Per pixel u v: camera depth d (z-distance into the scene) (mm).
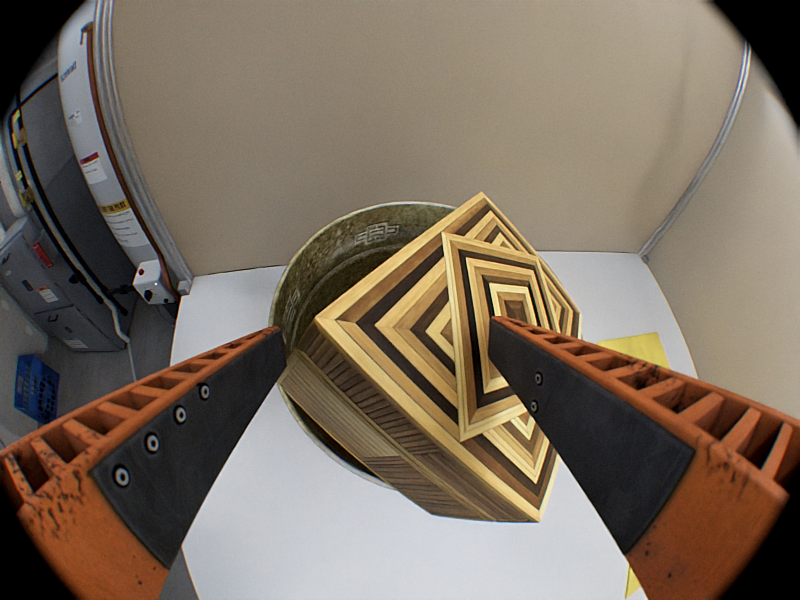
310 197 361
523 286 149
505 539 274
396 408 82
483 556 260
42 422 495
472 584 235
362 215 266
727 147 238
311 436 155
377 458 117
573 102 274
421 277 109
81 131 269
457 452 81
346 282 330
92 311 712
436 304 106
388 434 95
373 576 237
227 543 225
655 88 218
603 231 539
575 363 52
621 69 209
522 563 251
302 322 278
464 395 93
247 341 82
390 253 331
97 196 469
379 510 289
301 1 143
